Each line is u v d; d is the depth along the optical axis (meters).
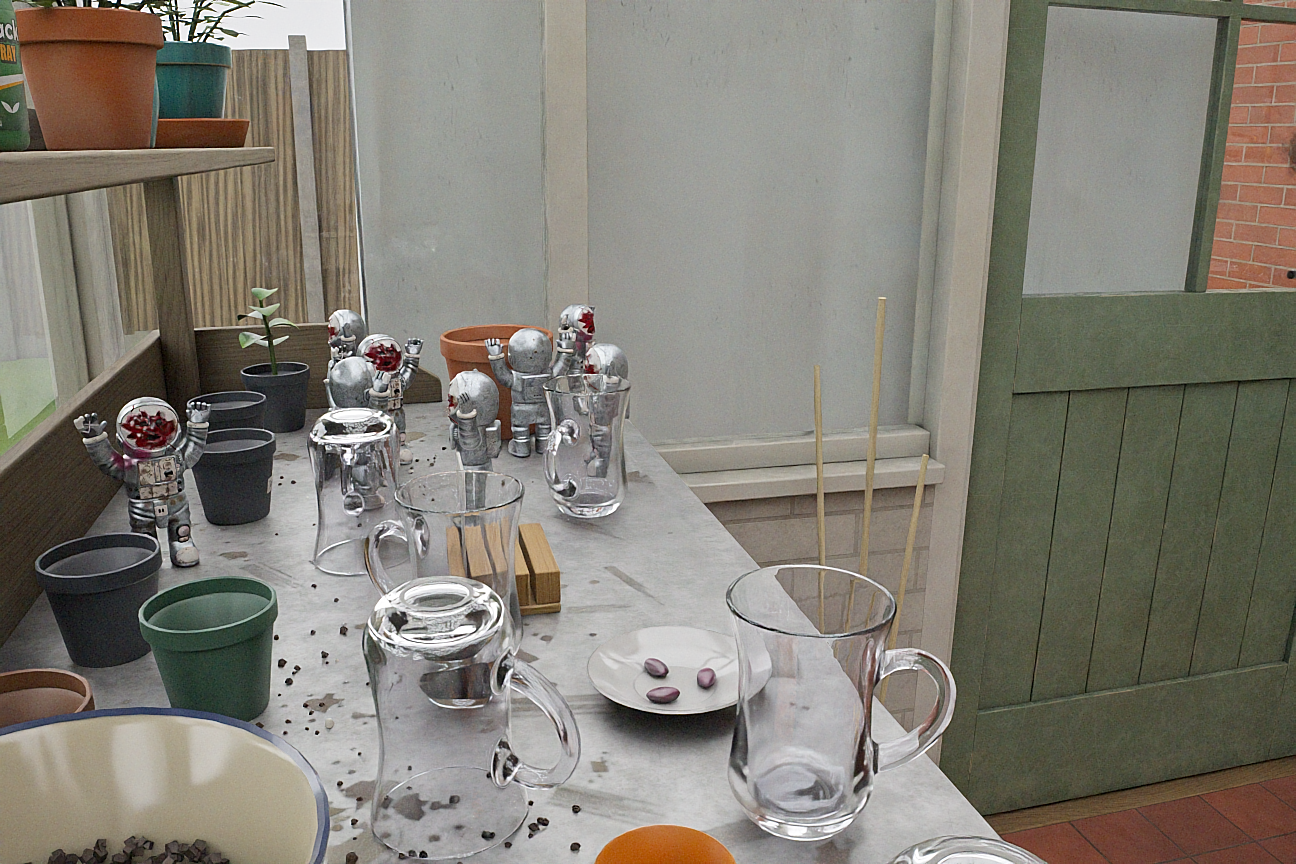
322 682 0.645
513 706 0.620
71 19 0.638
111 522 0.915
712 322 1.638
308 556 0.844
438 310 1.543
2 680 0.508
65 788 0.371
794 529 1.587
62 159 0.415
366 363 0.932
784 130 1.580
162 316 1.205
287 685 0.641
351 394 0.921
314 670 0.660
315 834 0.314
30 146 0.808
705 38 1.520
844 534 1.611
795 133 1.589
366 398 0.927
